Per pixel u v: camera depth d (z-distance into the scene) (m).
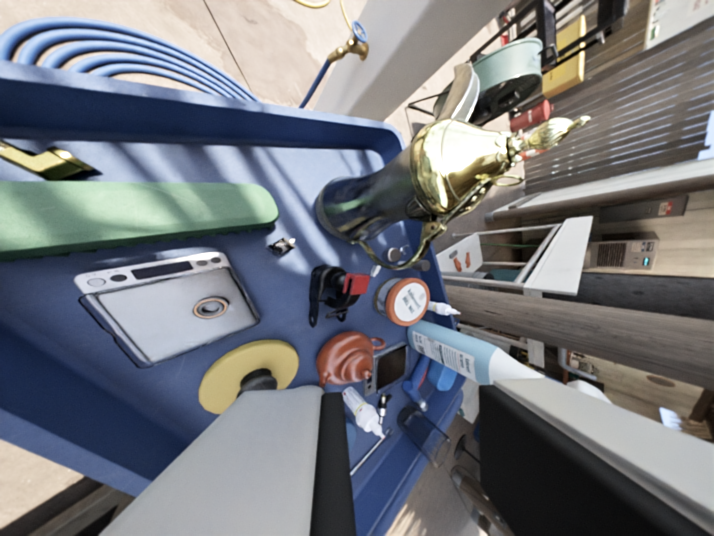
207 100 0.146
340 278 0.212
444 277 1.004
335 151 0.274
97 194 0.112
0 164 0.123
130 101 0.128
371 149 0.315
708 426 3.385
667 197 2.506
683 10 1.925
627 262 2.725
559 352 0.497
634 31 2.231
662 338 0.330
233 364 0.194
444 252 1.515
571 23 2.381
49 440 0.112
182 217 0.136
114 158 0.151
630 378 3.950
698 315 0.508
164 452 0.163
